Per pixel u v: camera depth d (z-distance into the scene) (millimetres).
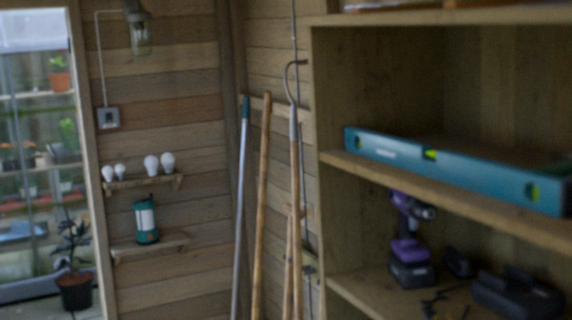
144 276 2965
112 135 2808
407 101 1527
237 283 2902
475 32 1431
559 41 1226
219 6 2851
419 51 1518
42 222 4799
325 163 1470
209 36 2901
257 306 2691
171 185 2945
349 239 1527
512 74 1347
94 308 4147
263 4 2633
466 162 1084
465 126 1505
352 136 1407
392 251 1579
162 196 2937
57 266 4110
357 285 1455
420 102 1541
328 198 1488
